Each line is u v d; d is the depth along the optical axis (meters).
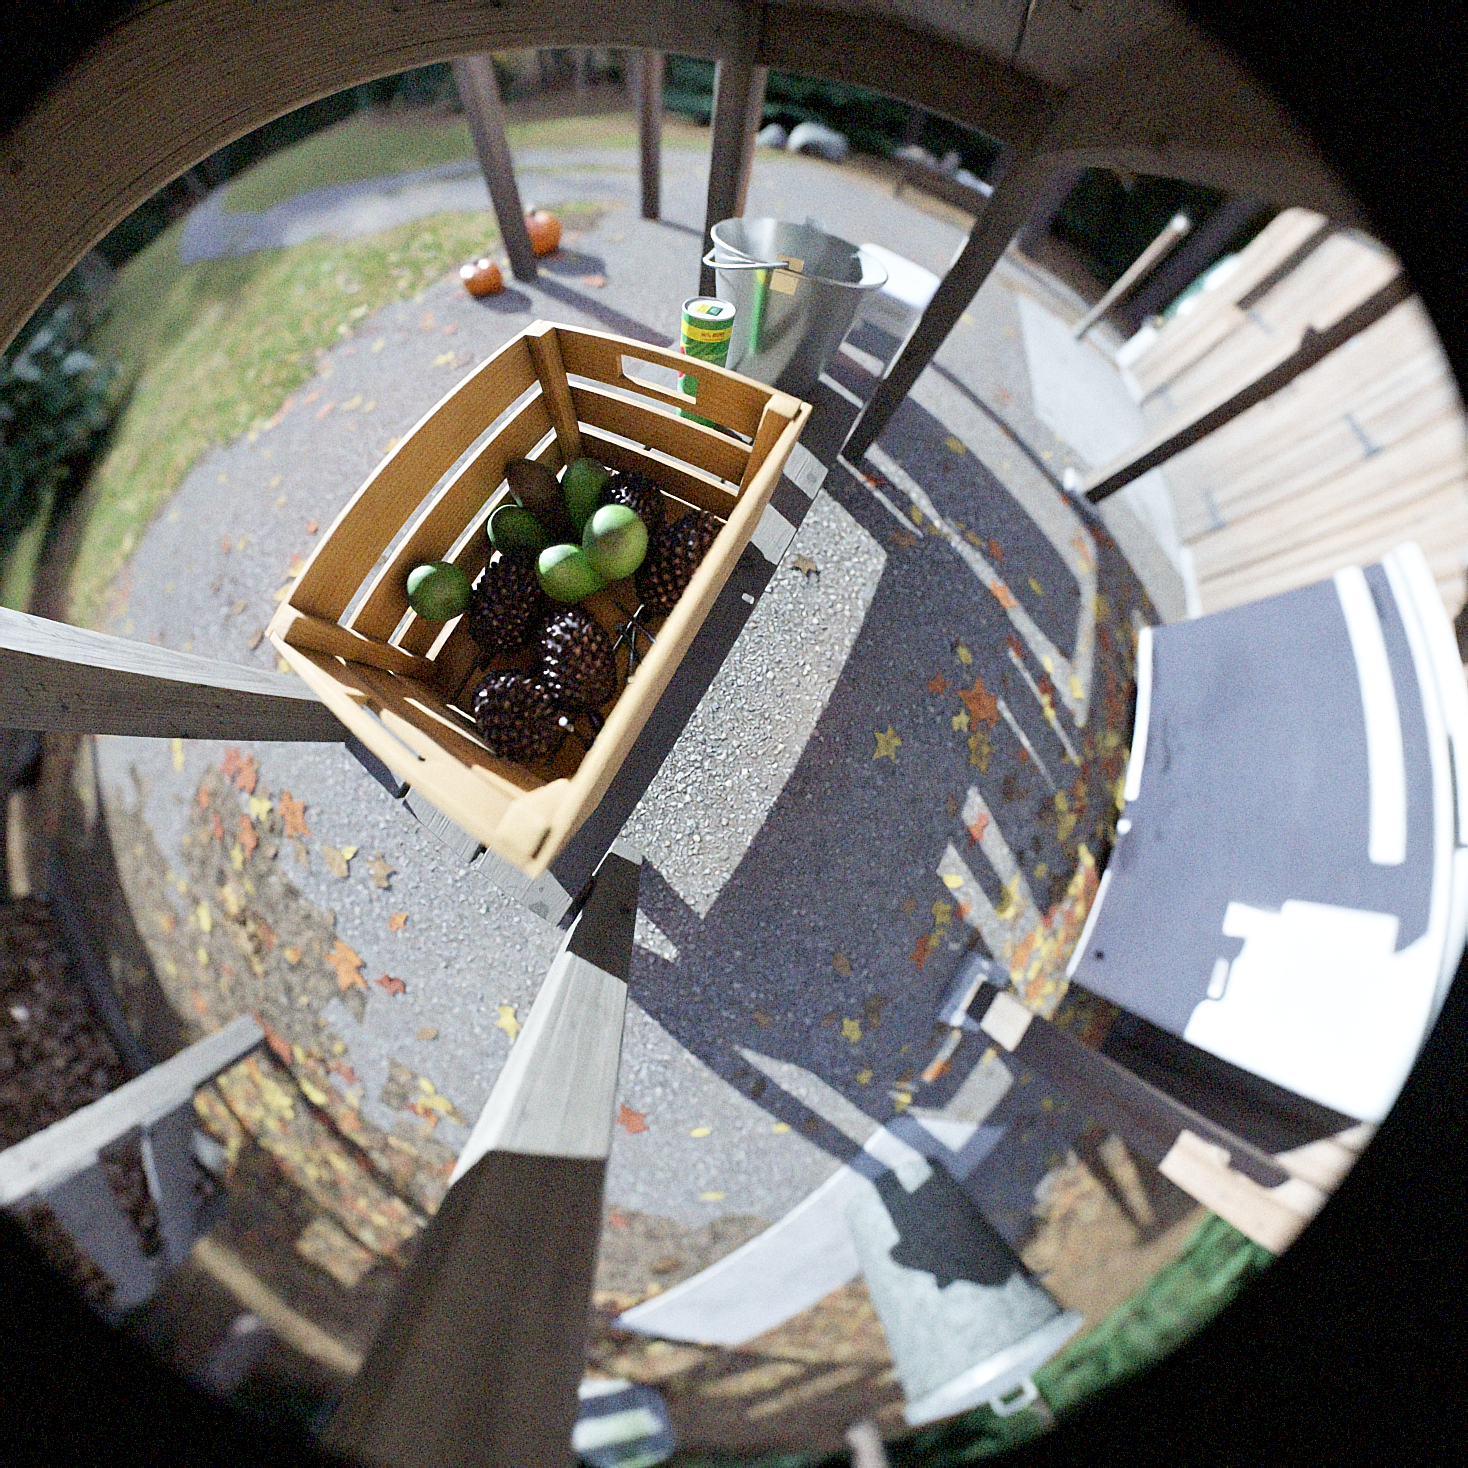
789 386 0.441
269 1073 0.395
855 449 0.707
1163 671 0.529
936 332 0.382
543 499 0.351
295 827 0.557
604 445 0.385
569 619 0.317
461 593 0.305
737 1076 0.474
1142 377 0.978
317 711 0.317
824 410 0.482
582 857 0.351
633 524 0.267
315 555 0.196
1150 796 0.464
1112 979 0.339
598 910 0.324
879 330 0.546
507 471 0.328
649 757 0.373
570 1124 0.101
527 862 0.161
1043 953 0.496
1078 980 0.414
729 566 0.288
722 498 0.374
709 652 0.397
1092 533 0.744
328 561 0.207
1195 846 0.304
